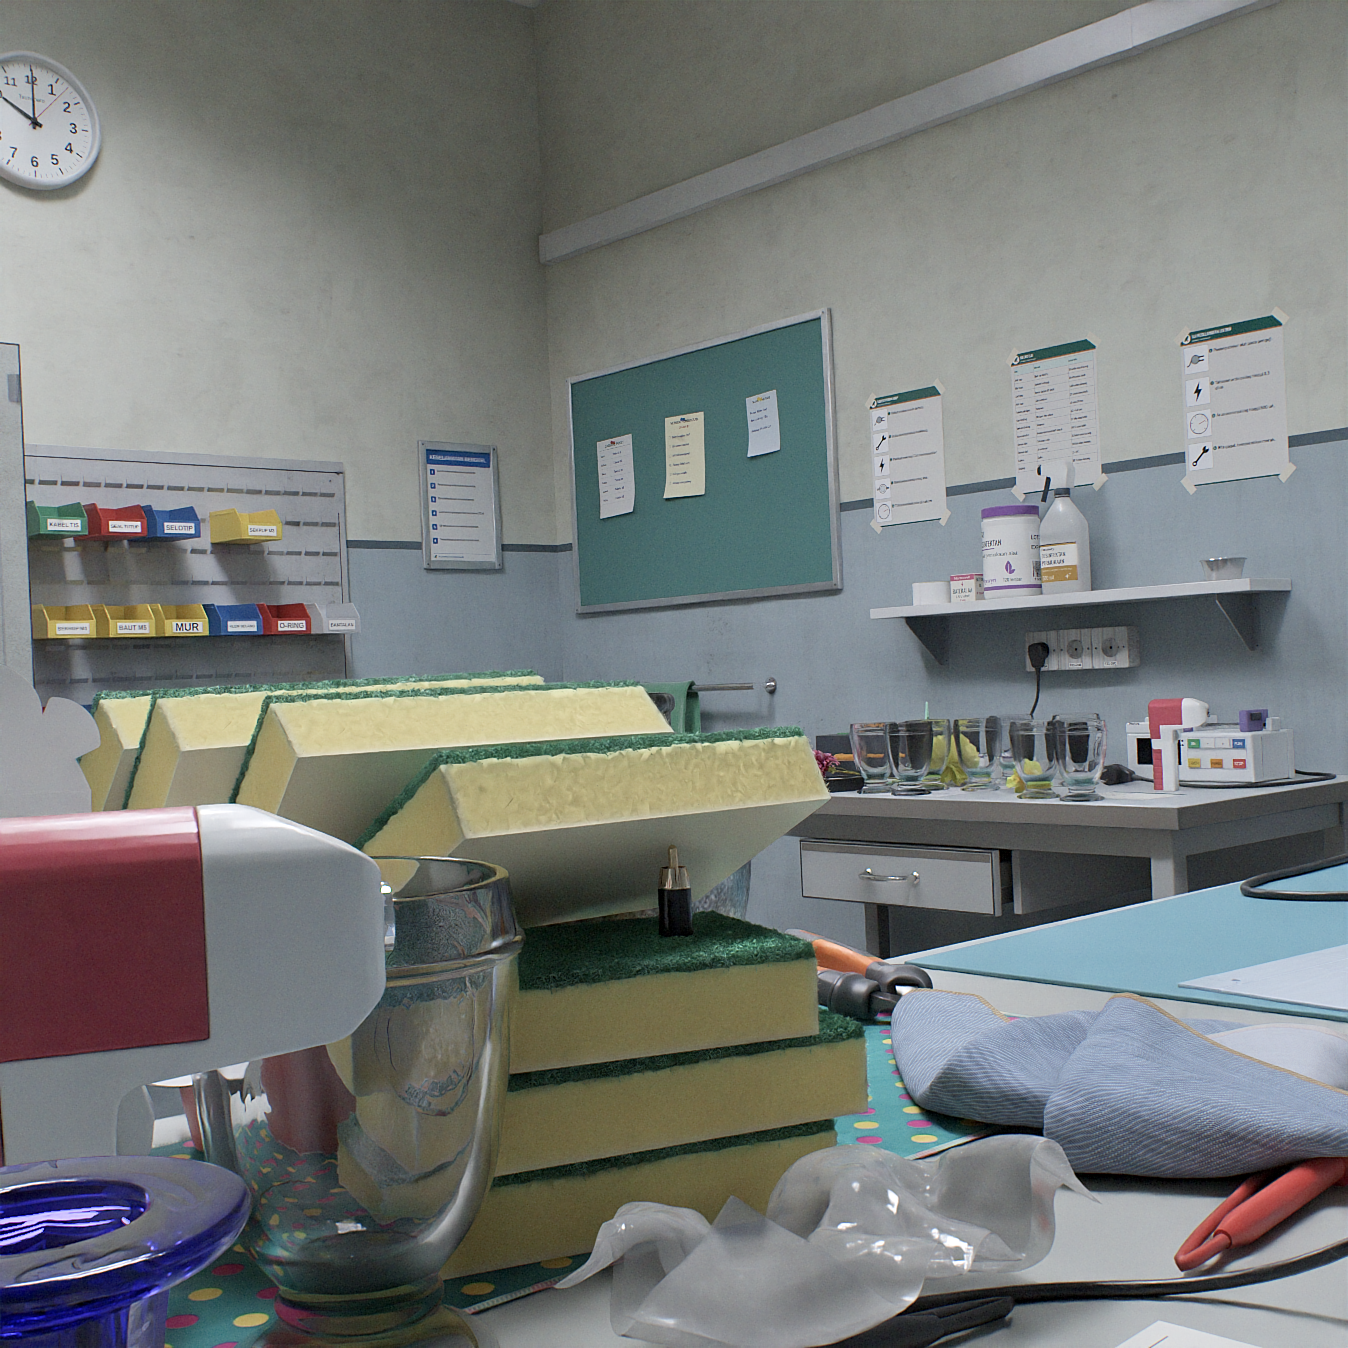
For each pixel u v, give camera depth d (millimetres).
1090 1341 430
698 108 4185
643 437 4371
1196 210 3151
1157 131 3208
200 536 3774
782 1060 533
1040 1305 455
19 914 307
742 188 4019
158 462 3895
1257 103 3051
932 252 3635
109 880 312
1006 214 3483
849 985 823
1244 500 3097
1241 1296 455
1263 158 3046
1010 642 3513
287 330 4143
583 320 4563
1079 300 3355
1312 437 2993
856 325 3810
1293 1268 443
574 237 4517
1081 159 3340
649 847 555
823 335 3864
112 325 3843
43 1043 308
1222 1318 441
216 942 318
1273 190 3033
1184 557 3196
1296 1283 463
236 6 4076
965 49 3548
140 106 3904
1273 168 3032
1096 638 3306
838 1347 409
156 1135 675
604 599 4518
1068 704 3408
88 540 3767
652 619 4387
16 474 3240
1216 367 3130
